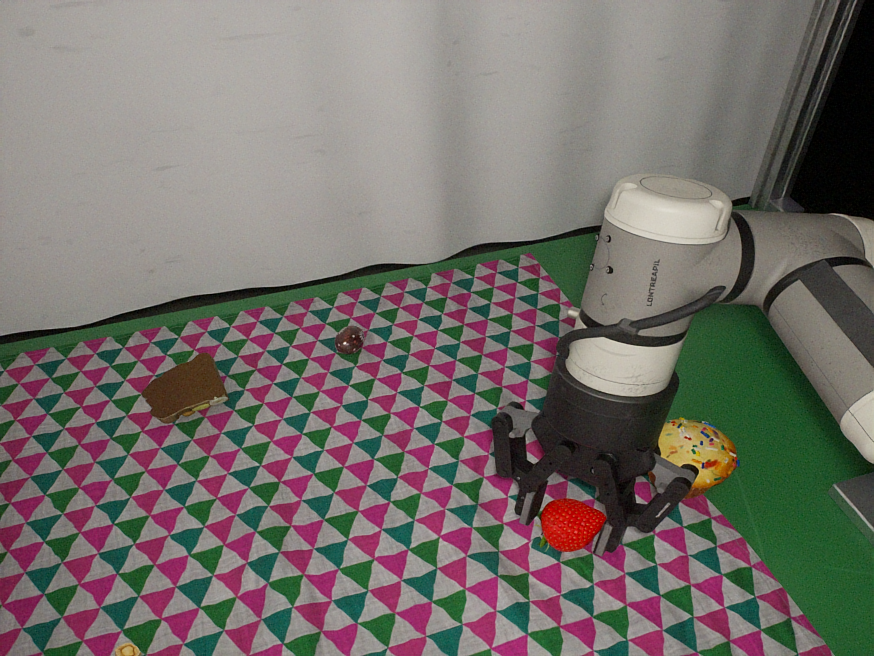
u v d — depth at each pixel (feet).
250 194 2.326
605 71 2.414
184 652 1.689
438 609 1.775
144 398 2.243
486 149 2.513
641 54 2.392
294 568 1.822
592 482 1.728
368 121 2.280
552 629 1.726
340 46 2.084
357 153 2.358
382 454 2.102
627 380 1.491
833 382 1.248
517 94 2.368
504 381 2.312
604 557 1.880
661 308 1.399
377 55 2.120
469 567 1.820
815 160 8.108
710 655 1.704
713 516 1.971
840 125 8.687
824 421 2.216
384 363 2.361
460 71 2.258
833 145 8.348
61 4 1.808
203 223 2.377
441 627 1.744
